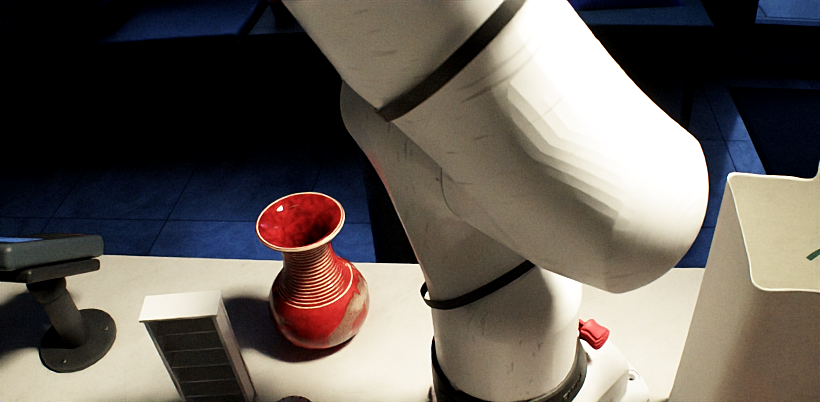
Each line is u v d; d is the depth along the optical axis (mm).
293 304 710
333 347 751
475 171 340
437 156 342
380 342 752
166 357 633
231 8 2724
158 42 2583
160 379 733
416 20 275
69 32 2665
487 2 282
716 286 506
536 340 471
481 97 311
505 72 306
